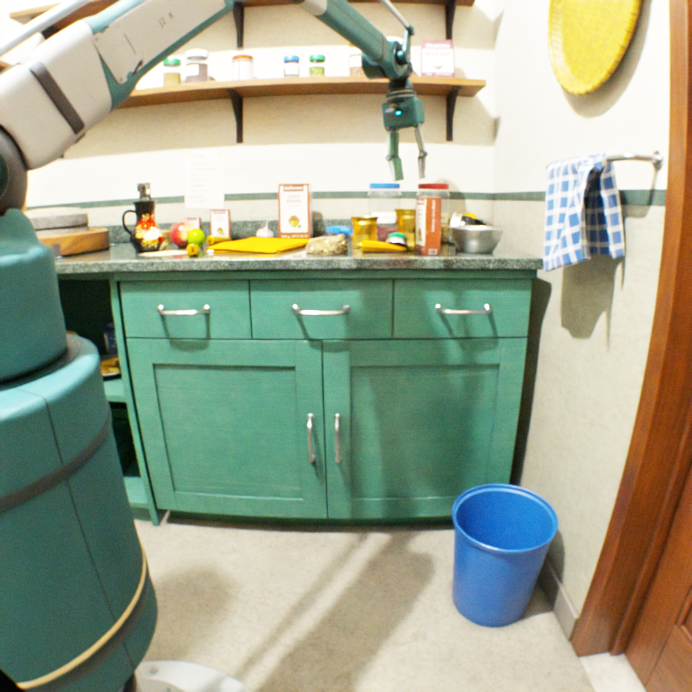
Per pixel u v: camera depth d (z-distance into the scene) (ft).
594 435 2.886
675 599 2.225
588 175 2.512
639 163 2.352
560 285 3.505
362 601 3.395
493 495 3.553
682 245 2.024
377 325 3.713
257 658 2.794
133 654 1.235
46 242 3.773
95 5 4.155
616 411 2.626
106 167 5.127
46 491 0.982
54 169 5.113
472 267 3.525
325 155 5.145
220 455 4.004
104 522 1.189
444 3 4.702
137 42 1.447
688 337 2.132
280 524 4.378
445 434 3.967
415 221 3.820
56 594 0.988
